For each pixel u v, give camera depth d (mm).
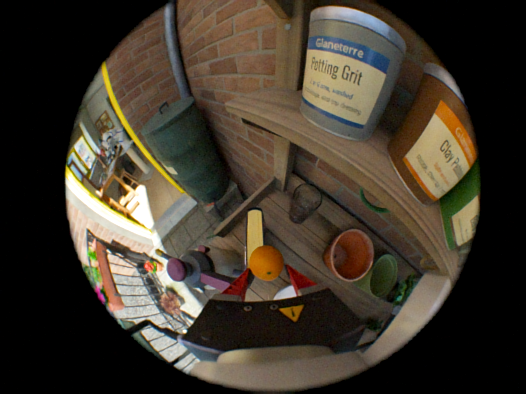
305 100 111
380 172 87
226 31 169
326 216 447
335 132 107
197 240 1167
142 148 729
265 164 600
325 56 59
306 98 108
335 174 335
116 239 475
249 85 316
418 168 59
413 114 52
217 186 910
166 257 173
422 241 56
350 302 266
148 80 321
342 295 289
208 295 843
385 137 121
